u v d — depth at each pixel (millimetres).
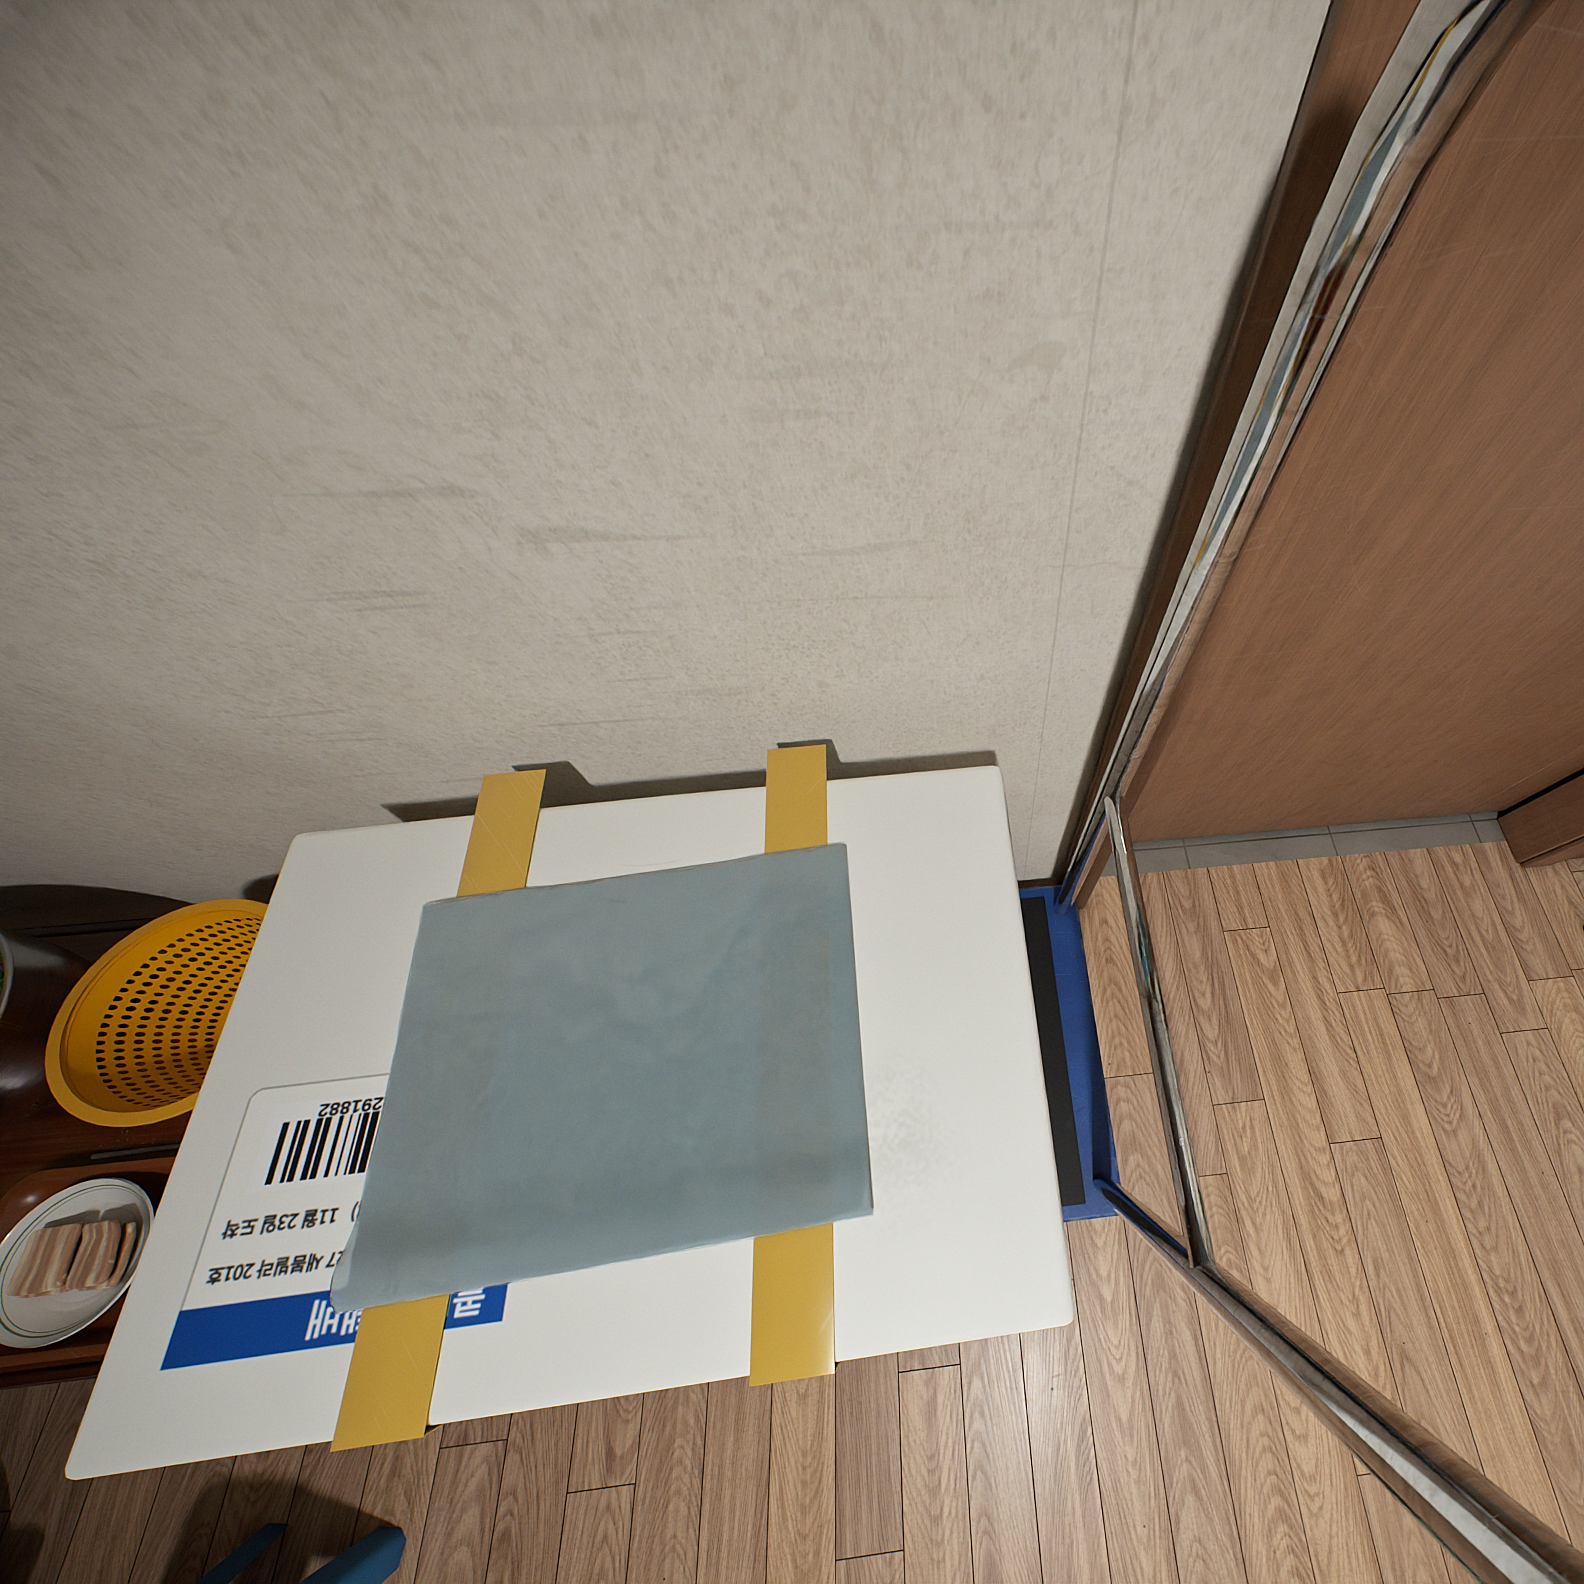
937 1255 289
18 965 434
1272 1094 801
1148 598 318
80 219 156
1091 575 303
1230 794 789
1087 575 303
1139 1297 714
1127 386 220
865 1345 275
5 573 244
